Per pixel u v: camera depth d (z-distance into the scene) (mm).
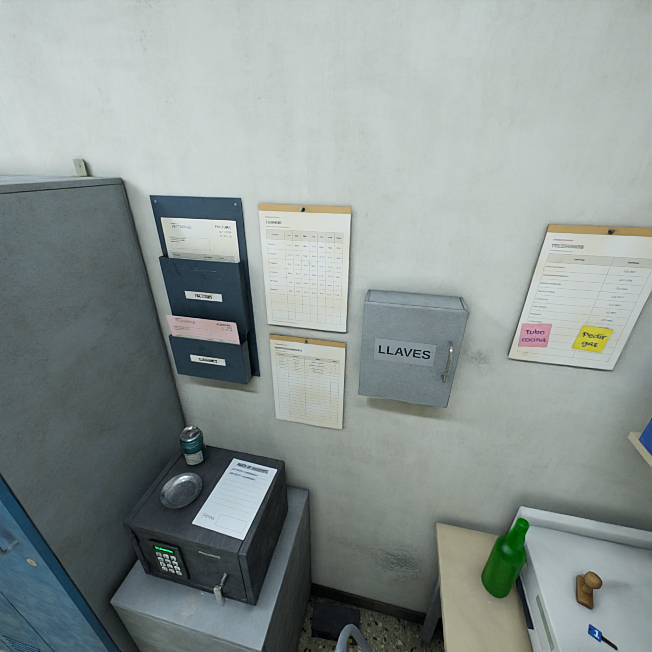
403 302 711
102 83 715
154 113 719
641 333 697
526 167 611
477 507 1041
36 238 625
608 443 833
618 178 588
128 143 763
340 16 574
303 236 760
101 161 798
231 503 876
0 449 603
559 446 870
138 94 709
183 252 854
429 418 925
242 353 883
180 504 865
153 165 773
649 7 489
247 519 837
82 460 775
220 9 608
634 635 710
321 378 936
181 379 1083
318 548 1355
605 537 885
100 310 779
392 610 1426
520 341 753
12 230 585
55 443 705
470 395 861
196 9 617
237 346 876
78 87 731
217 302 867
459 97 587
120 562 931
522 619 855
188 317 866
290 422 1058
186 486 921
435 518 1109
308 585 1407
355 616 1390
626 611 748
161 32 647
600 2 498
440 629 1407
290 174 712
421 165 649
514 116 582
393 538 1211
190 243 838
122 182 802
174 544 823
